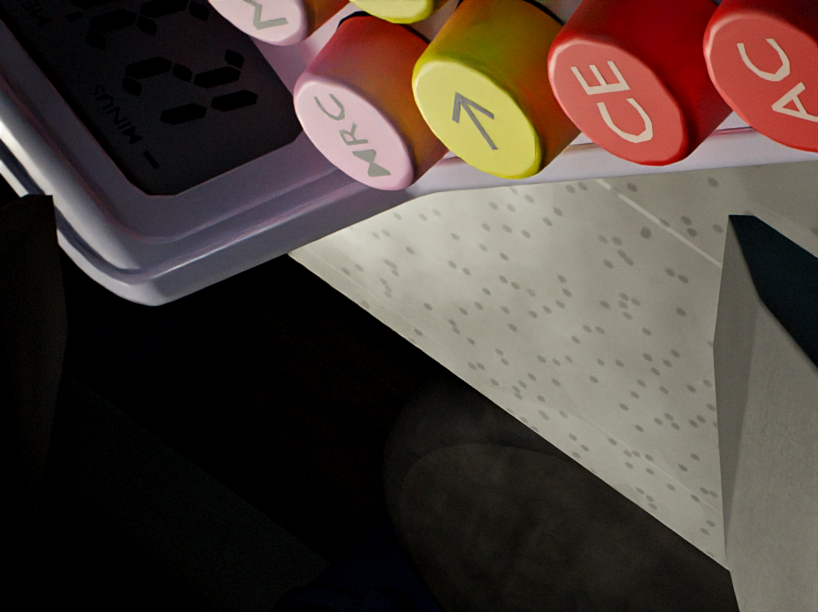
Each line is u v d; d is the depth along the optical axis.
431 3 0.214
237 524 2.174
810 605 0.110
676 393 0.284
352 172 0.245
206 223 0.269
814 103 0.193
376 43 0.235
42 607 2.095
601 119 0.212
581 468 1.015
